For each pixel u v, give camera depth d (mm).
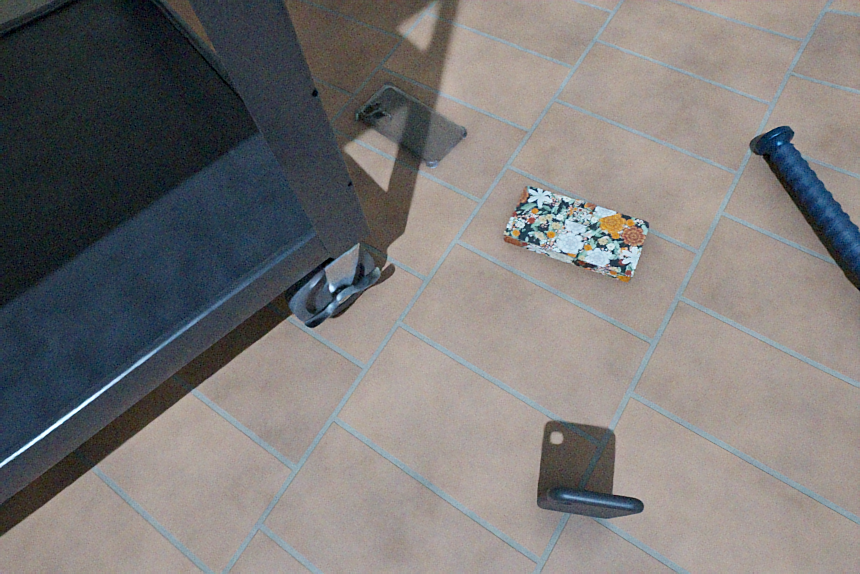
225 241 558
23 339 533
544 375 660
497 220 759
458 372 673
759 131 777
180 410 689
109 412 520
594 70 856
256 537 616
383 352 694
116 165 618
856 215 707
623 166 775
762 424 611
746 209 727
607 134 802
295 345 710
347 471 636
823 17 854
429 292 723
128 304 538
